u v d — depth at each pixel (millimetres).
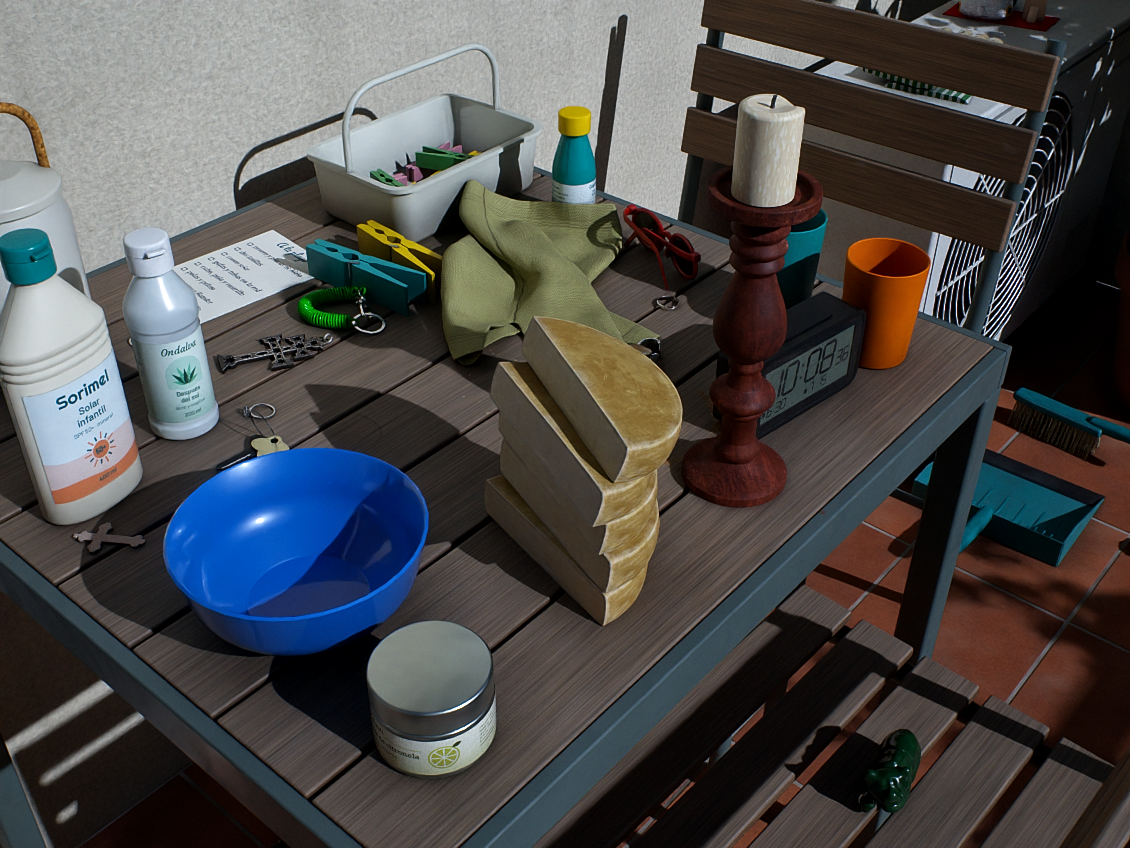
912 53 1413
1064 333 2432
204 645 768
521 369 802
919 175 1455
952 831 979
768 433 945
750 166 747
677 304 1094
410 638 698
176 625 782
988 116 1742
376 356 1031
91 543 840
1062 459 2108
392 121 1275
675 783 1011
